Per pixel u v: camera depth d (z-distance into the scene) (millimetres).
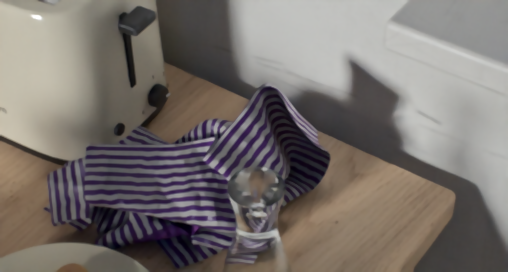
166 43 1114
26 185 943
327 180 943
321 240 887
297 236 891
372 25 915
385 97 958
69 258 856
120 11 889
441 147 952
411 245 881
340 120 1015
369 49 934
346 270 861
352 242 885
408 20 701
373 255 873
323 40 964
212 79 1102
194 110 1021
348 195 928
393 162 1004
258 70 1047
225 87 1096
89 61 875
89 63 877
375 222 902
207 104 1028
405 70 922
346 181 942
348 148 976
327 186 937
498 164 920
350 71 966
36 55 867
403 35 698
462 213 987
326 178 945
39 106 909
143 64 949
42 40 854
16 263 850
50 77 878
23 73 890
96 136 929
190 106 1026
